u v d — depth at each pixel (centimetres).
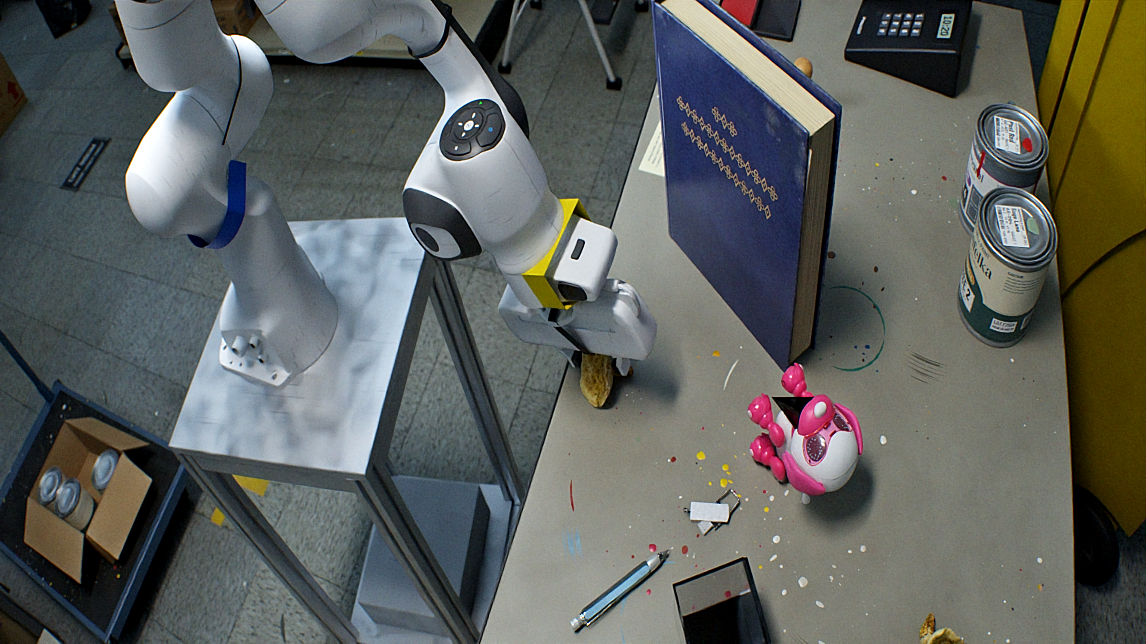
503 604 80.7
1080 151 114.3
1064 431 75.9
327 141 289.3
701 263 97.4
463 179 70.5
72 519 181.9
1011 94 105.1
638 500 84.1
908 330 87.8
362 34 67.0
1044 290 86.1
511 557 83.4
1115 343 121.3
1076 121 111.4
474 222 74.3
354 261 120.8
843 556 75.5
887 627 70.5
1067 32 106.6
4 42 470.2
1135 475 124.9
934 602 70.4
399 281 116.3
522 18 305.7
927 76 107.3
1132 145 102.8
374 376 107.6
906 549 74.1
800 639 72.1
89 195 315.7
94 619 176.2
